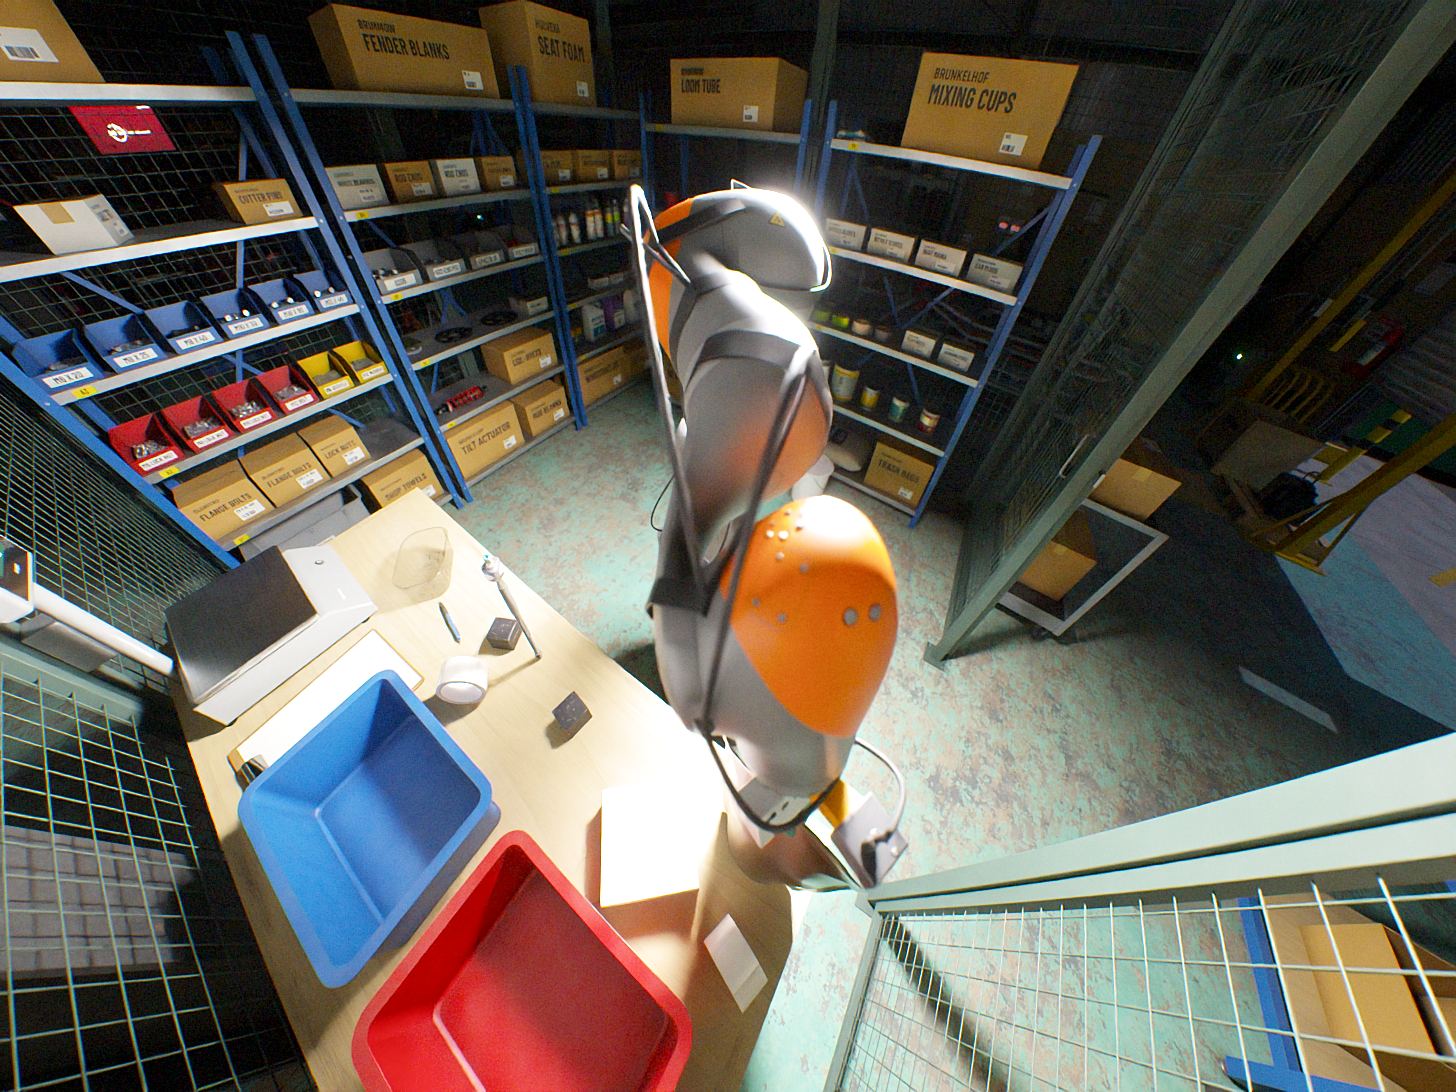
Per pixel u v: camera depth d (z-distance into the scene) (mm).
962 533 2414
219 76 1180
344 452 1749
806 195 2174
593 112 2052
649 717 753
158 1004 518
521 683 774
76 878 416
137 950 420
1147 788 1527
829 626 187
